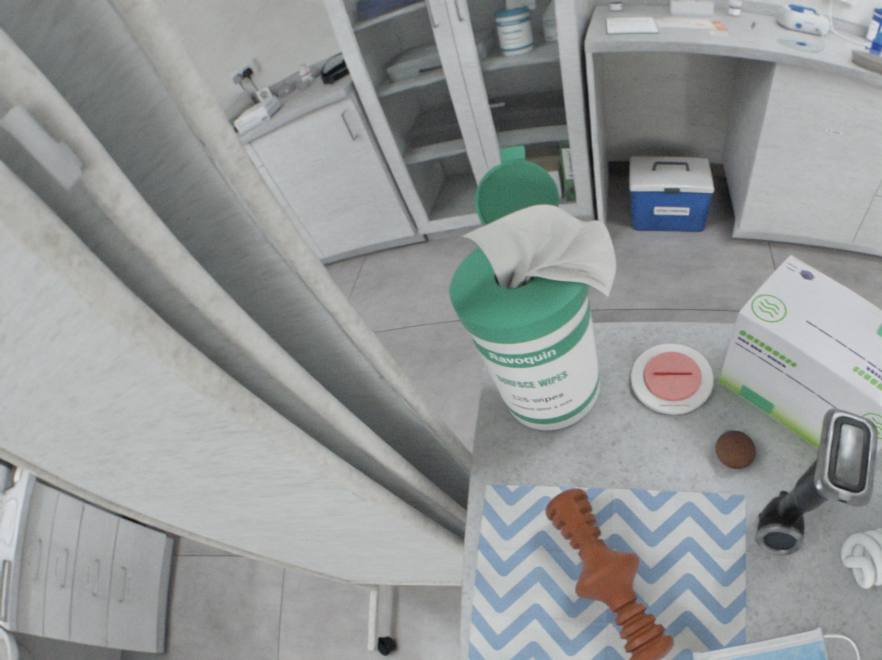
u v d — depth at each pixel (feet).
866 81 2.829
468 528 1.564
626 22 2.821
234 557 4.459
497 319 1.051
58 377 0.417
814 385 1.374
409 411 1.790
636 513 1.582
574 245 1.017
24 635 1.924
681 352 1.716
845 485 0.959
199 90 0.285
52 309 0.258
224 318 0.669
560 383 1.371
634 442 1.648
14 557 1.429
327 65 2.975
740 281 5.432
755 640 1.487
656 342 1.756
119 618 3.186
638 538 1.561
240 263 0.830
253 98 2.868
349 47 2.256
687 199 5.065
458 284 1.083
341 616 4.341
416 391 1.651
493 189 0.999
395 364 1.462
